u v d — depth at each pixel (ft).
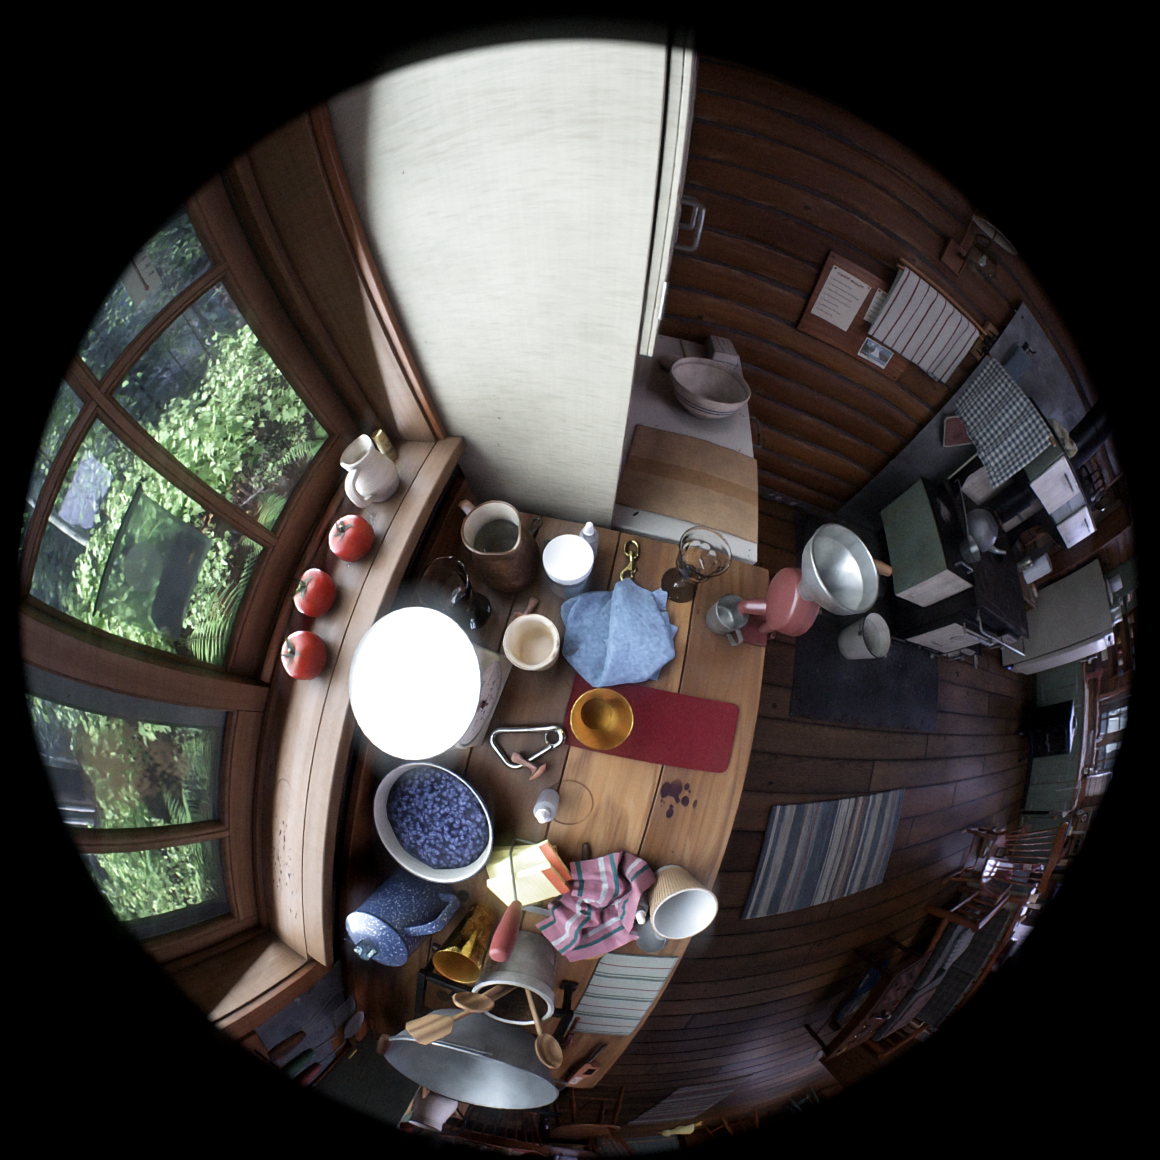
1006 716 3.580
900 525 3.252
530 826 1.481
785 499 5.374
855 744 4.035
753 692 1.694
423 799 1.369
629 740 1.620
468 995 0.582
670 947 1.178
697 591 1.894
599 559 1.965
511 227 0.524
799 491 5.036
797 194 0.908
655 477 2.320
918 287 0.978
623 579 1.856
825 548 1.094
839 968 2.233
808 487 4.902
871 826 3.447
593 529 1.700
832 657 4.536
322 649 1.096
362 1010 0.696
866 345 2.113
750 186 1.053
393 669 1.112
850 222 0.884
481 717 1.479
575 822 1.490
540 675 1.749
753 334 2.800
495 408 1.315
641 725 1.644
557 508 2.046
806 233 1.297
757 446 2.536
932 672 4.301
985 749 3.448
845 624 4.714
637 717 1.658
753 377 3.376
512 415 1.343
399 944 0.753
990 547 2.167
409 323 0.881
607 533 2.022
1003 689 3.869
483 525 1.613
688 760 1.575
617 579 1.924
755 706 1.668
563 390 1.155
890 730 4.038
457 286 0.733
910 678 4.308
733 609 1.802
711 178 1.117
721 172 1.009
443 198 0.401
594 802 1.527
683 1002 2.529
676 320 2.987
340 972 0.754
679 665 1.758
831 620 4.745
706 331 2.995
